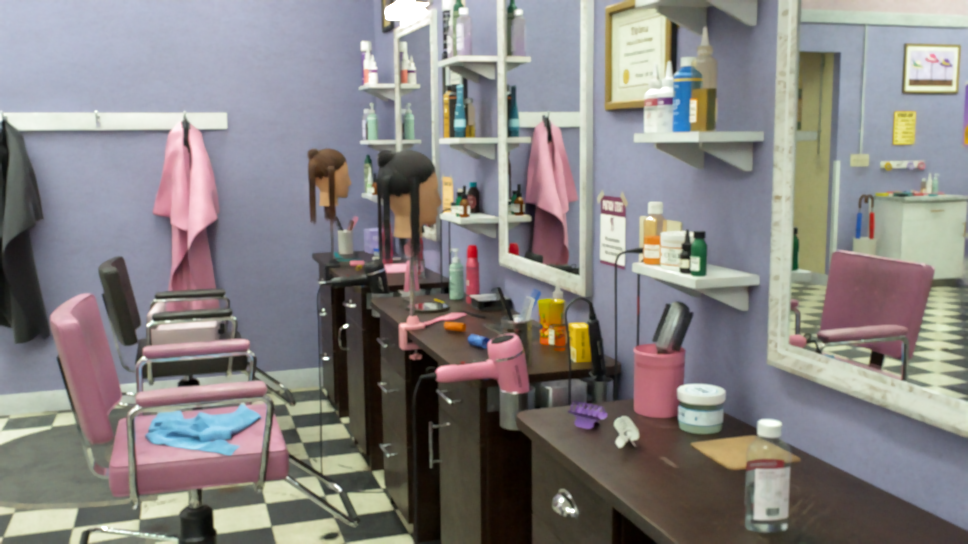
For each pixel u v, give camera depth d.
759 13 1.832
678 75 1.875
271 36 5.090
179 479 2.517
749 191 1.896
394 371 3.342
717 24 1.974
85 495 3.737
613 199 2.485
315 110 5.216
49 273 4.894
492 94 3.384
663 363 1.968
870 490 1.567
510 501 2.449
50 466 4.081
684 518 1.460
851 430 1.643
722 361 2.026
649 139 1.976
